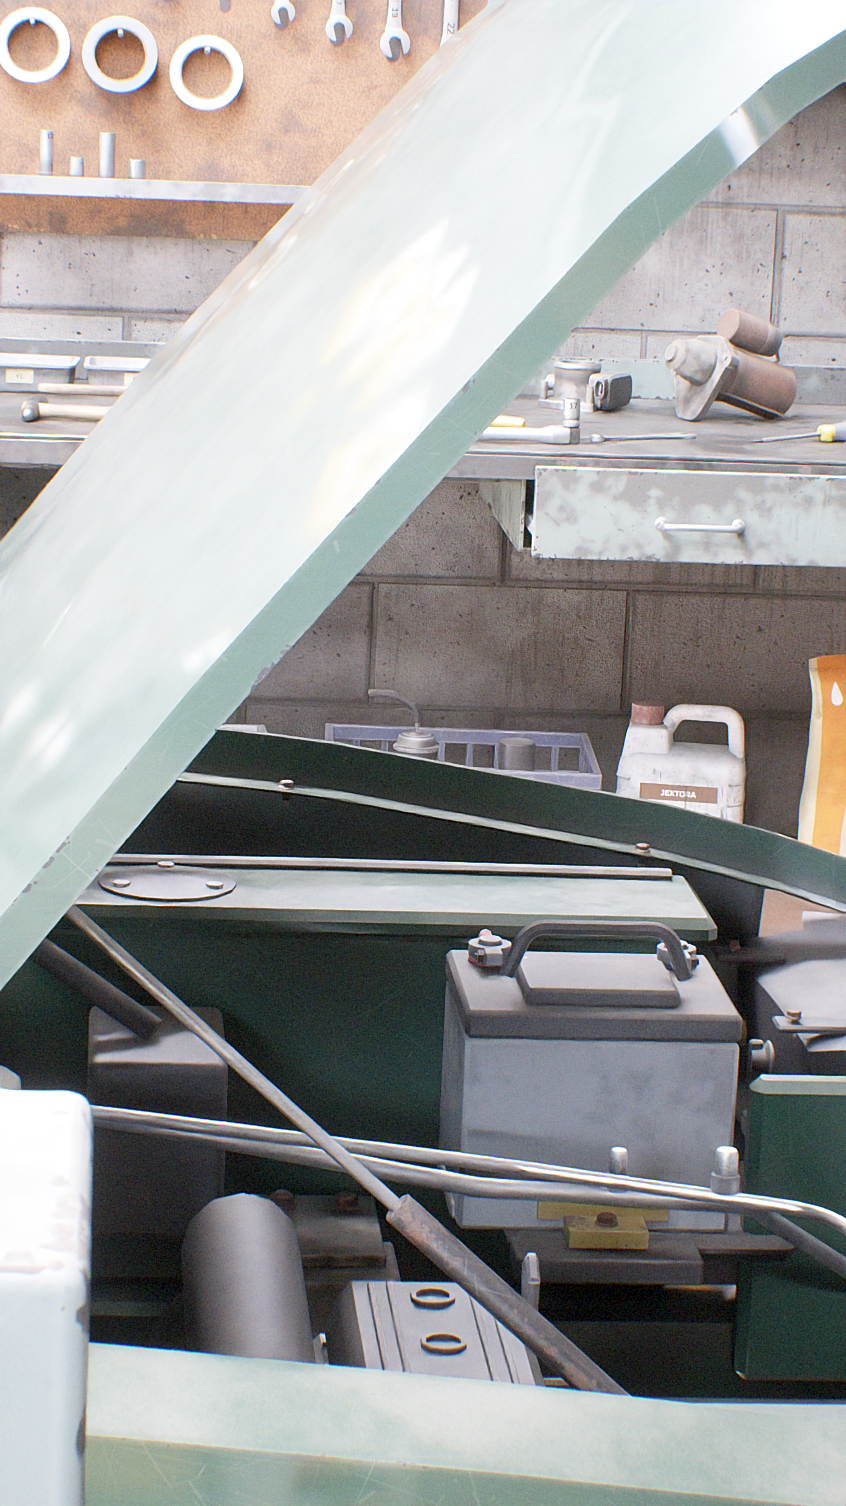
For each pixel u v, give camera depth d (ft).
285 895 9.870
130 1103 9.189
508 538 19.142
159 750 5.546
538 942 9.787
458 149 6.896
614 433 17.528
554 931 9.298
